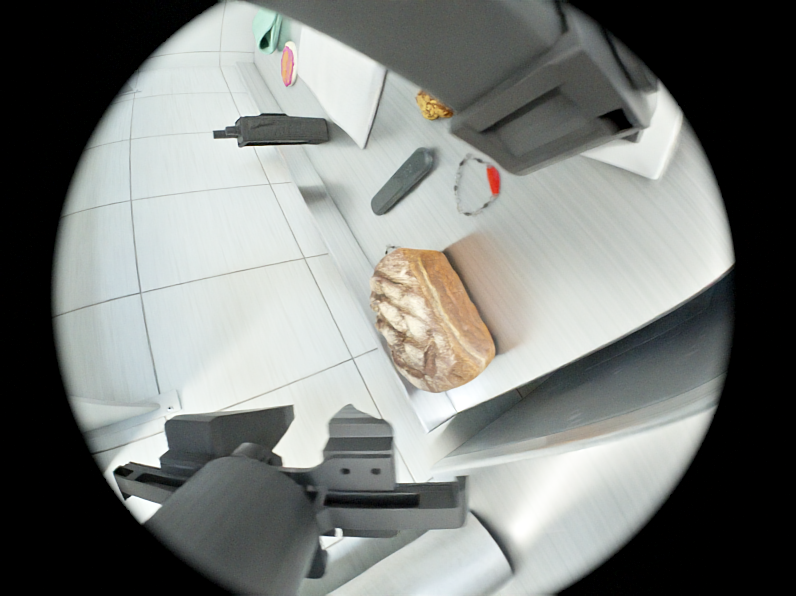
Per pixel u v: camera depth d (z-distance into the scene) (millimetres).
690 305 290
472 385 391
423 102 310
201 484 89
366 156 458
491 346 330
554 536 202
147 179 488
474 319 332
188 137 580
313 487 114
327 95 498
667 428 126
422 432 421
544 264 268
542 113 108
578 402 249
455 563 239
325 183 603
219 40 728
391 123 389
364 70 399
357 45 89
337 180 556
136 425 300
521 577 244
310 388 401
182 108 627
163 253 427
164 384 338
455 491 112
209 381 360
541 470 201
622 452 149
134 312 367
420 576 234
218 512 78
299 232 543
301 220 561
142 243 423
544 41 78
